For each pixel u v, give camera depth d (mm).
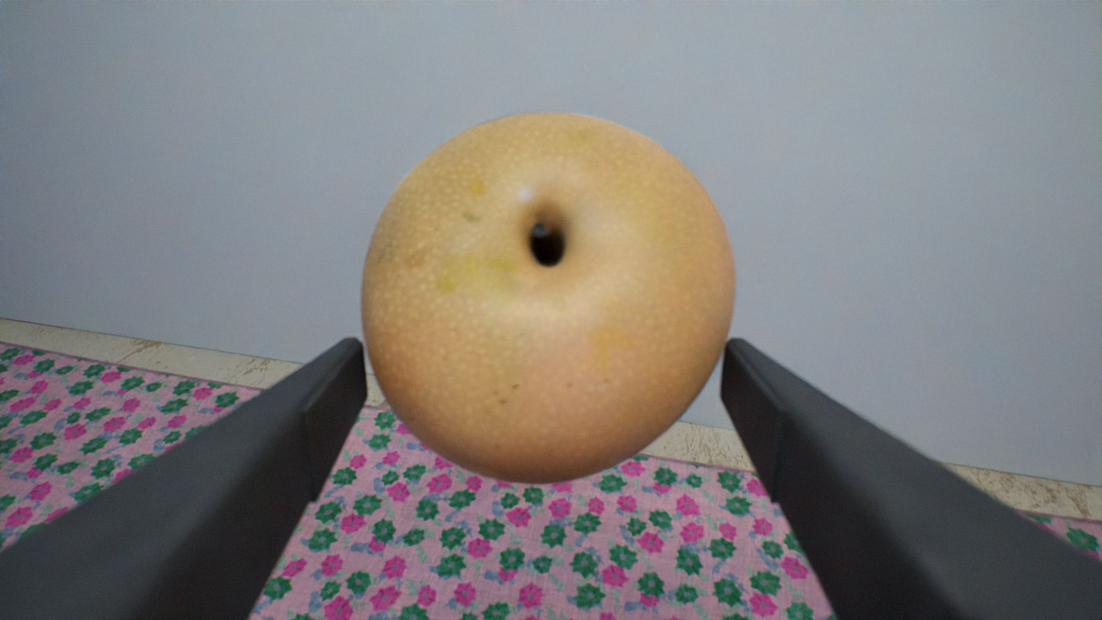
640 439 150
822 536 111
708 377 158
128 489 98
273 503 115
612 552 461
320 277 560
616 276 144
